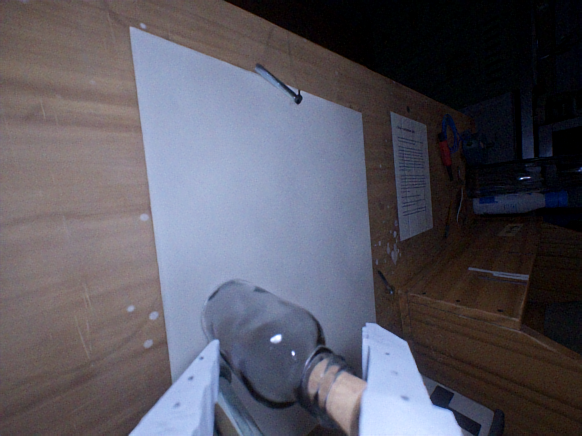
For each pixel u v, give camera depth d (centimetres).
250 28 15.6
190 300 12.6
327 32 148.7
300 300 17.9
